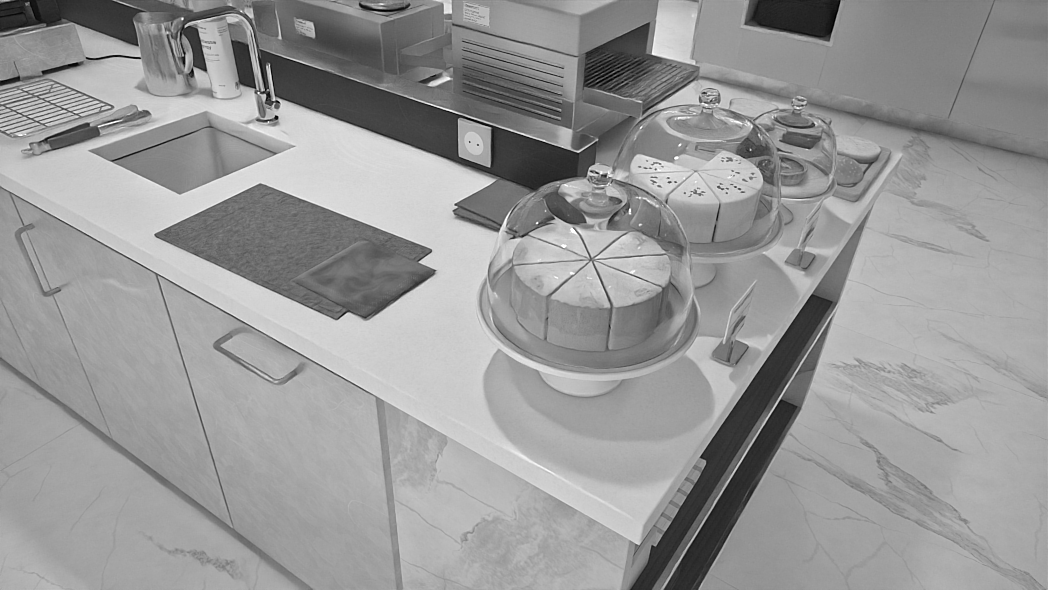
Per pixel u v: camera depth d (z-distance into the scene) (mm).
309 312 1162
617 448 959
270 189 1463
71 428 2158
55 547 1848
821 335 2000
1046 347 2628
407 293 1212
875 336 2641
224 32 1742
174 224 1345
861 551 1923
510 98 1627
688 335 966
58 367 1957
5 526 1892
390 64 1823
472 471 1062
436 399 1018
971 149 3947
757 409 1603
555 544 1028
